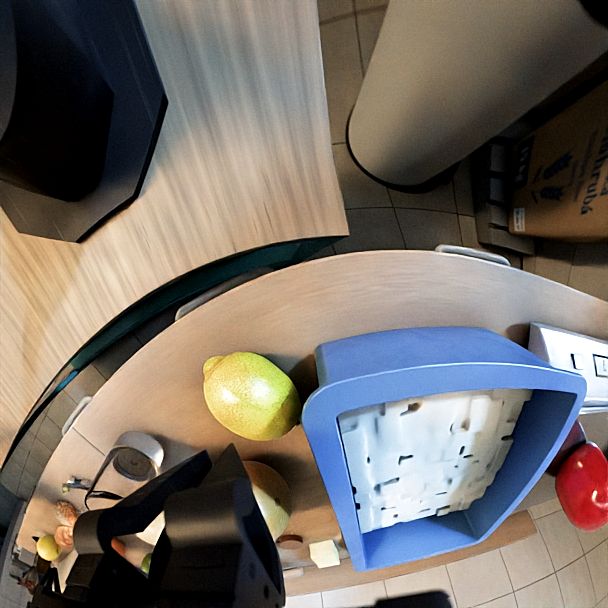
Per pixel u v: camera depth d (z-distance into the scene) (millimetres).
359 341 149
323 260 99
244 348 167
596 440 141
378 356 123
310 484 360
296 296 129
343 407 103
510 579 512
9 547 899
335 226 87
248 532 88
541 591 448
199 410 218
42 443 819
